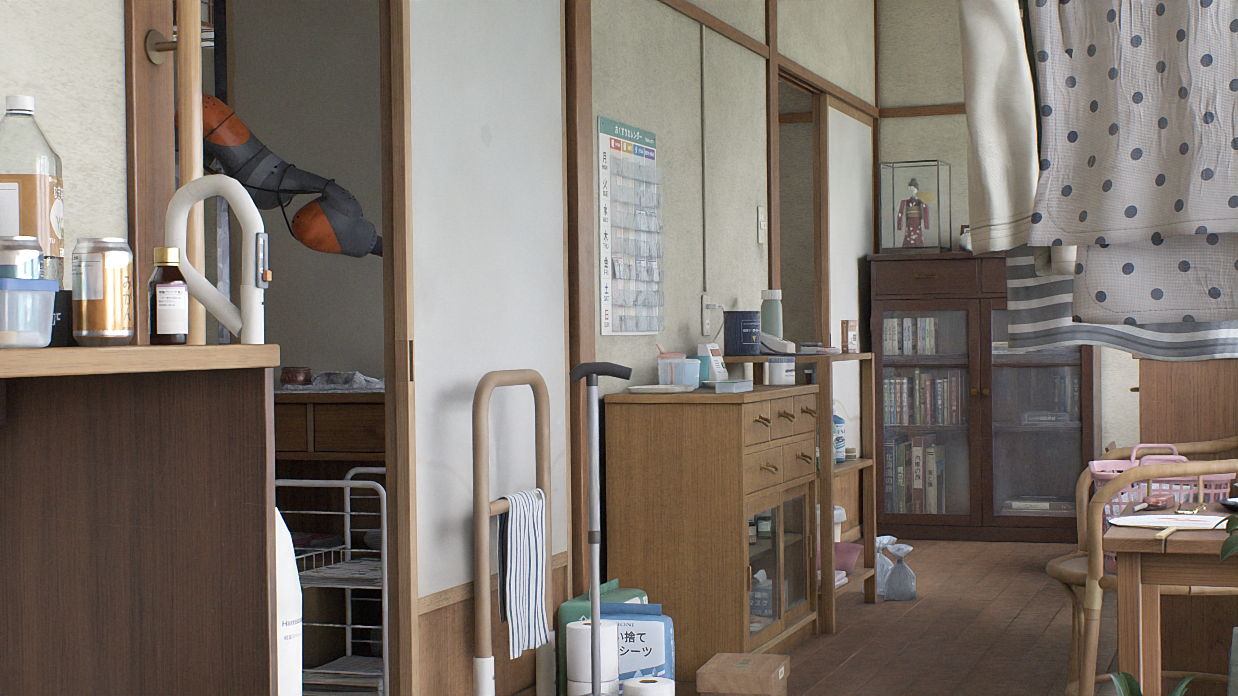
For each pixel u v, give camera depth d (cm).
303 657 468.7
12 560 253.5
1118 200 154.7
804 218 859.6
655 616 427.6
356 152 496.6
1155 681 353.5
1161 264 157.0
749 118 638.0
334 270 499.4
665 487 481.0
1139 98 154.1
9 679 254.0
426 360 392.1
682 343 562.3
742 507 474.1
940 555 743.6
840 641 540.0
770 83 659.5
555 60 465.3
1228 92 149.0
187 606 244.2
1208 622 439.7
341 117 497.9
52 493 251.2
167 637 245.4
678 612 480.4
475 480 390.1
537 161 453.1
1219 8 149.3
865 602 615.3
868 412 614.0
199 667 243.8
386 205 386.8
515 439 438.3
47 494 251.4
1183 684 197.3
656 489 481.9
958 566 708.2
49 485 251.3
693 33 575.9
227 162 444.8
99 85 281.1
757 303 646.1
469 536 412.5
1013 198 223.4
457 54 408.5
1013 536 787.1
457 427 406.9
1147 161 153.7
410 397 384.3
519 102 442.4
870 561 614.5
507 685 434.9
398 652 387.4
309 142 501.3
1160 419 442.7
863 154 824.2
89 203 278.5
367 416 450.2
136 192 287.5
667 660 425.5
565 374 469.8
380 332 495.0
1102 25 156.3
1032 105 221.5
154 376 245.4
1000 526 789.0
